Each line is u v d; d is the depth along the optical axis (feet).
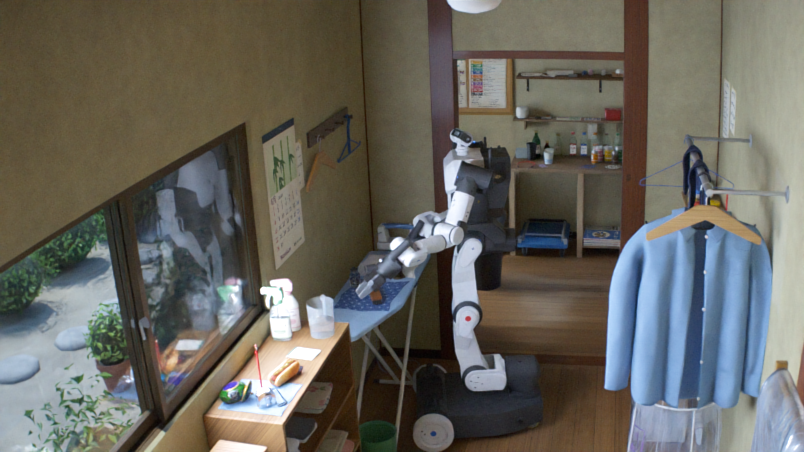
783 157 8.955
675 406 10.273
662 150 14.650
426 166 15.447
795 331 8.165
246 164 10.425
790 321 8.425
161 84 7.975
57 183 6.326
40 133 6.035
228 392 9.267
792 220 8.480
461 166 12.175
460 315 13.532
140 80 7.558
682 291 9.720
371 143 15.456
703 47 13.892
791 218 8.531
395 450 12.882
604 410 14.737
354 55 14.457
